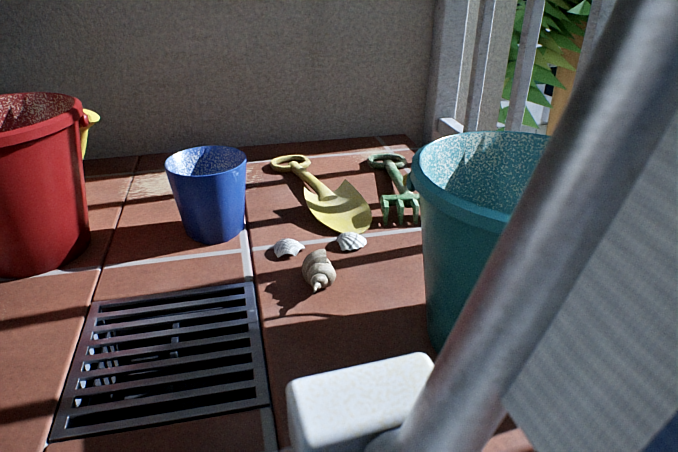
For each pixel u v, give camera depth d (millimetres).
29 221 420
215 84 710
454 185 379
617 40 84
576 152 90
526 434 103
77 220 467
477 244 274
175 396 331
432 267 325
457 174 376
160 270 463
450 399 115
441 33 710
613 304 89
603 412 88
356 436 147
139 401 326
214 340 380
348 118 787
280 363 358
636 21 80
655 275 83
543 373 102
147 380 343
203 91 711
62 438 300
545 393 100
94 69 660
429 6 726
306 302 422
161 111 711
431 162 350
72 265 469
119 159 717
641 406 81
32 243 433
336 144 774
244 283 447
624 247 88
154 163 703
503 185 388
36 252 440
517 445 297
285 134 776
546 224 95
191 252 492
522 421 104
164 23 652
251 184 638
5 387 333
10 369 348
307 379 163
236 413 319
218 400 393
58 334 382
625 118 84
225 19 669
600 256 93
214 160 531
